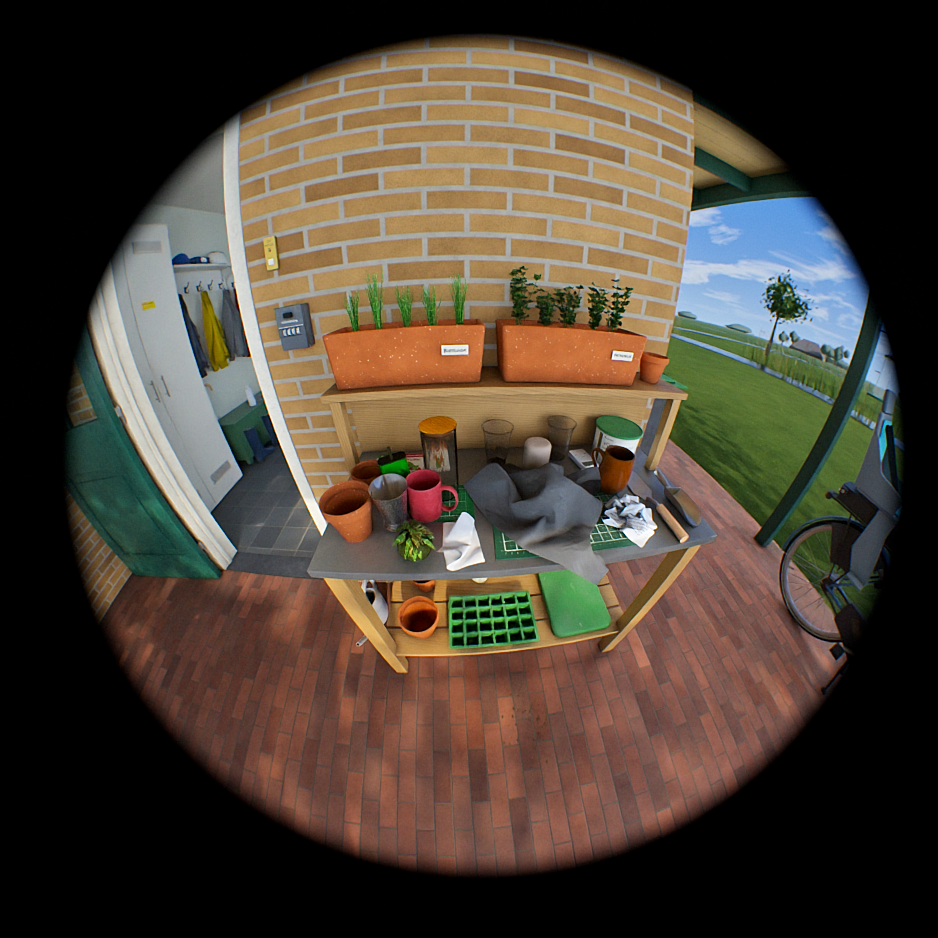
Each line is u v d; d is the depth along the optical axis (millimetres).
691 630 1065
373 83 327
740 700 716
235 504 1775
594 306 618
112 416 614
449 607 988
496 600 1057
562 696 897
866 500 615
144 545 956
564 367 642
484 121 424
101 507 754
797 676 691
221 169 938
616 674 950
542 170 504
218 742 538
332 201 500
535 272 658
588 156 478
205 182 988
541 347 609
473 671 1000
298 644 1013
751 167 864
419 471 638
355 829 428
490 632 907
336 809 476
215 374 2045
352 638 1084
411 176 494
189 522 1055
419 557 526
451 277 652
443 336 577
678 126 393
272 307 624
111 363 580
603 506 676
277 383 750
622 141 446
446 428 600
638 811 467
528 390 640
